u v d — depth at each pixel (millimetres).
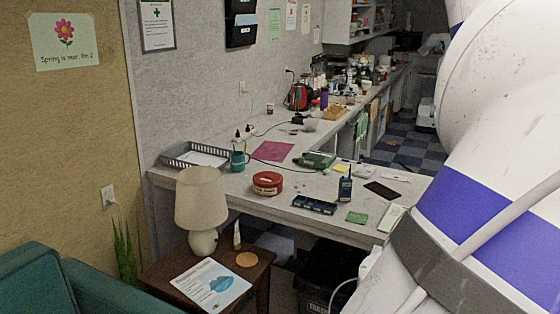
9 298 1217
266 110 3160
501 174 146
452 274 139
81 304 1463
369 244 1525
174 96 2132
